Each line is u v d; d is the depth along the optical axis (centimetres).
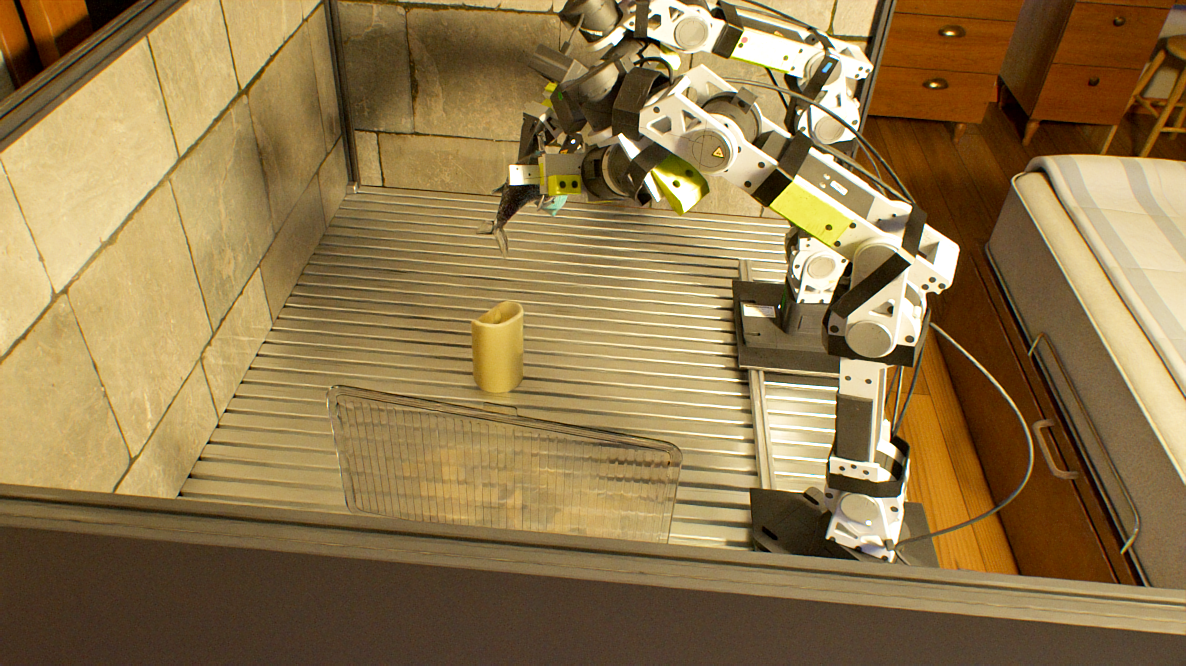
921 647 44.8
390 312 147.9
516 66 161.2
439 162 174.7
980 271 238.9
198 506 45.4
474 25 157.0
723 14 113.7
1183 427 155.2
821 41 114.9
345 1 156.0
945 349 258.2
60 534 44.1
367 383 134.4
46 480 88.5
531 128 116.8
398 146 173.1
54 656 51.7
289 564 44.3
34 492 45.6
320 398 131.4
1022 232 217.6
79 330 91.9
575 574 43.3
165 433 111.7
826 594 43.2
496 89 164.2
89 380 94.4
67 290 89.3
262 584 45.6
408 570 43.9
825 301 138.3
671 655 46.9
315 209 159.3
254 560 44.3
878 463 97.5
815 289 139.6
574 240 167.2
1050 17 347.0
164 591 46.6
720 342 146.5
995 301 227.8
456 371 138.0
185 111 109.9
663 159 84.5
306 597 46.0
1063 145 372.4
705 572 43.8
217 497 117.2
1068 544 181.5
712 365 141.7
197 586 46.1
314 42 151.8
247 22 125.2
